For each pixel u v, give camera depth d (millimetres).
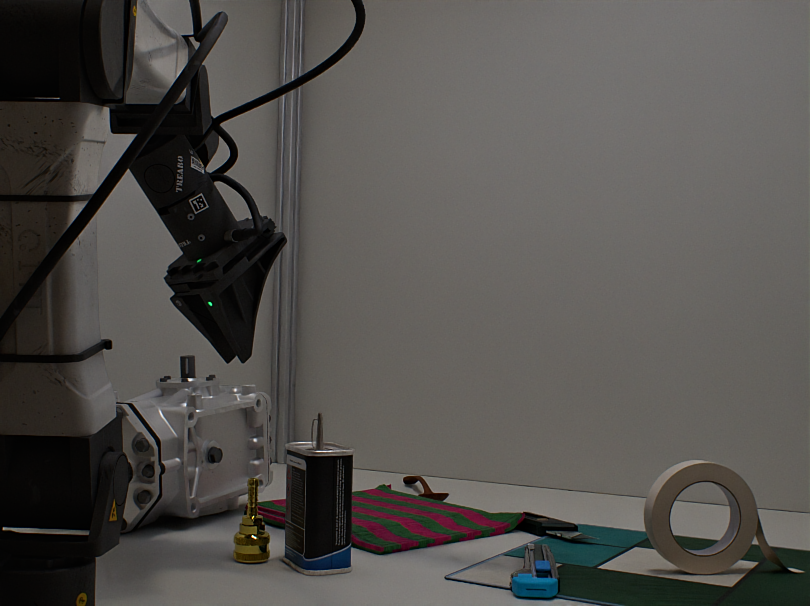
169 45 728
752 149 1216
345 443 1522
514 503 1206
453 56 1452
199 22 742
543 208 1364
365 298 1515
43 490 551
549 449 1342
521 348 1371
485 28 1426
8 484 551
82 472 549
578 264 1332
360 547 919
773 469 1185
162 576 796
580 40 1346
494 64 1415
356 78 1544
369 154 1524
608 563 871
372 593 759
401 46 1502
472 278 1418
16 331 541
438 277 1448
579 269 1331
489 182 1410
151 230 1340
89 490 551
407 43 1496
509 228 1390
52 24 516
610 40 1323
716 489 1220
